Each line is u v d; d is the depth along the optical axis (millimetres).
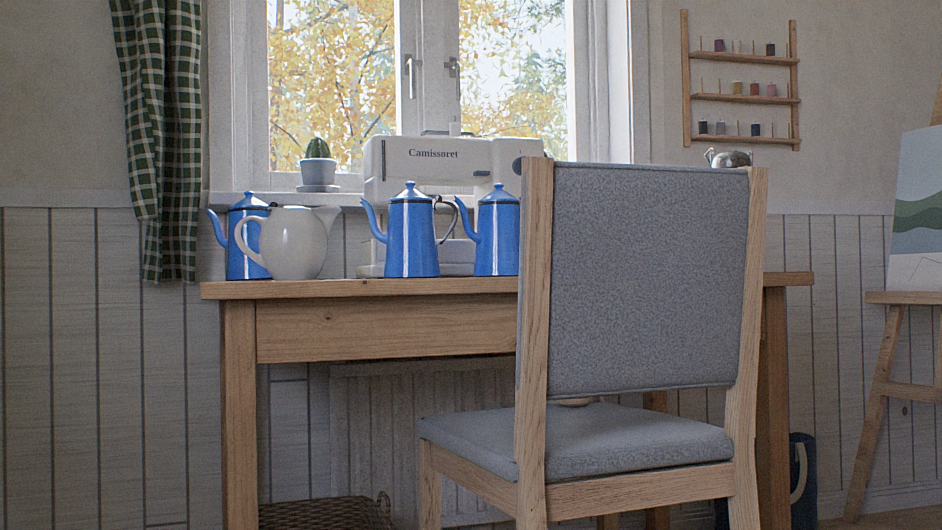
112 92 1903
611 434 1345
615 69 2396
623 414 1572
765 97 2416
